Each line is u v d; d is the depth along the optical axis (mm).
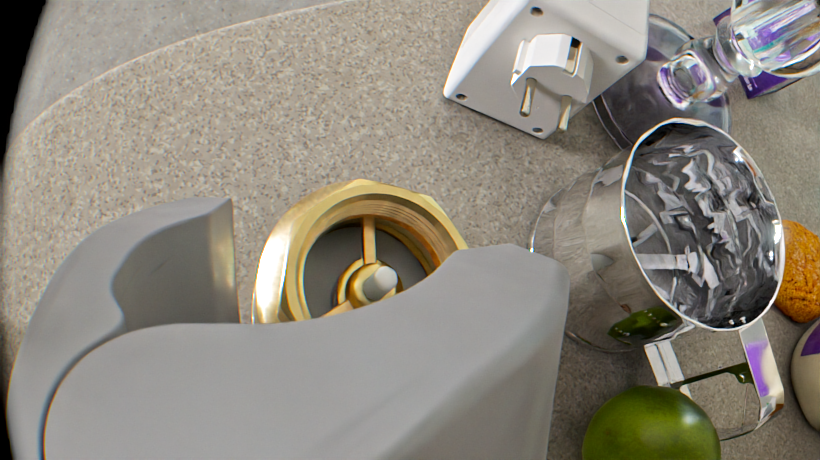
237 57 183
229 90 181
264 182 194
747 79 473
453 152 273
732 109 462
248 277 184
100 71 491
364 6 238
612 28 249
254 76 191
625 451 258
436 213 155
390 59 249
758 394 291
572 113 296
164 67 151
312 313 143
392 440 56
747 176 326
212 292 90
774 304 454
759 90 472
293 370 58
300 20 210
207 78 171
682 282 372
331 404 56
